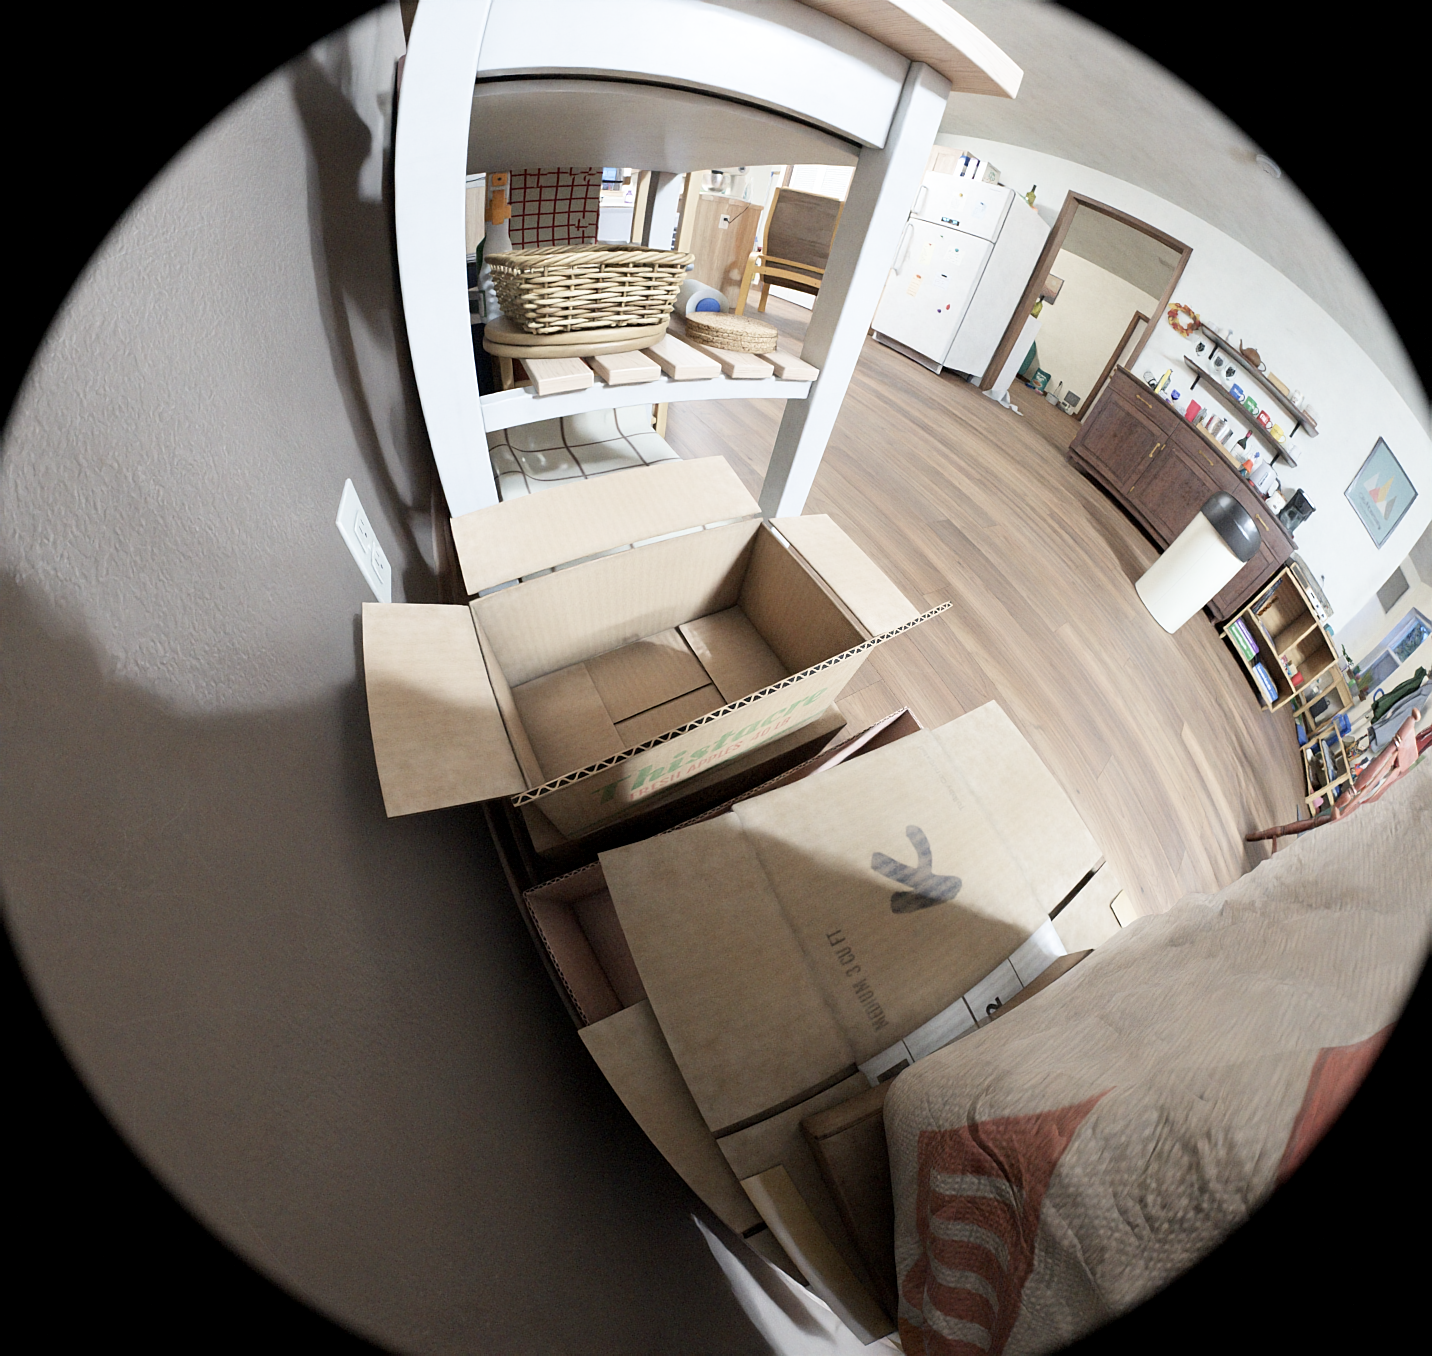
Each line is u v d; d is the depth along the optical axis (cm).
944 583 94.3
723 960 20.0
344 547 23.6
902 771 28.8
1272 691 116.0
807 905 22.5
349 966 10.0
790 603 38.4
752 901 22.4
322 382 18.8
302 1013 6.2
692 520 34.1
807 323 259.6
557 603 32.3
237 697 9.3
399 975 13.0
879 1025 17.9
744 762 38.4
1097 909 21.4
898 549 97.7
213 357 5.6
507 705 27.0
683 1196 20.5
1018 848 25.1
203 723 7.1
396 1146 5.3
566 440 66.8
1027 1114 5.5
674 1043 16.6
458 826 32.7
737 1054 16.6
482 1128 10.0
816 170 200.5
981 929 21.4
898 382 197.9
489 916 29.3
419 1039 11.2
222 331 5.5
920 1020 18.0
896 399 174.1
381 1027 9.5
